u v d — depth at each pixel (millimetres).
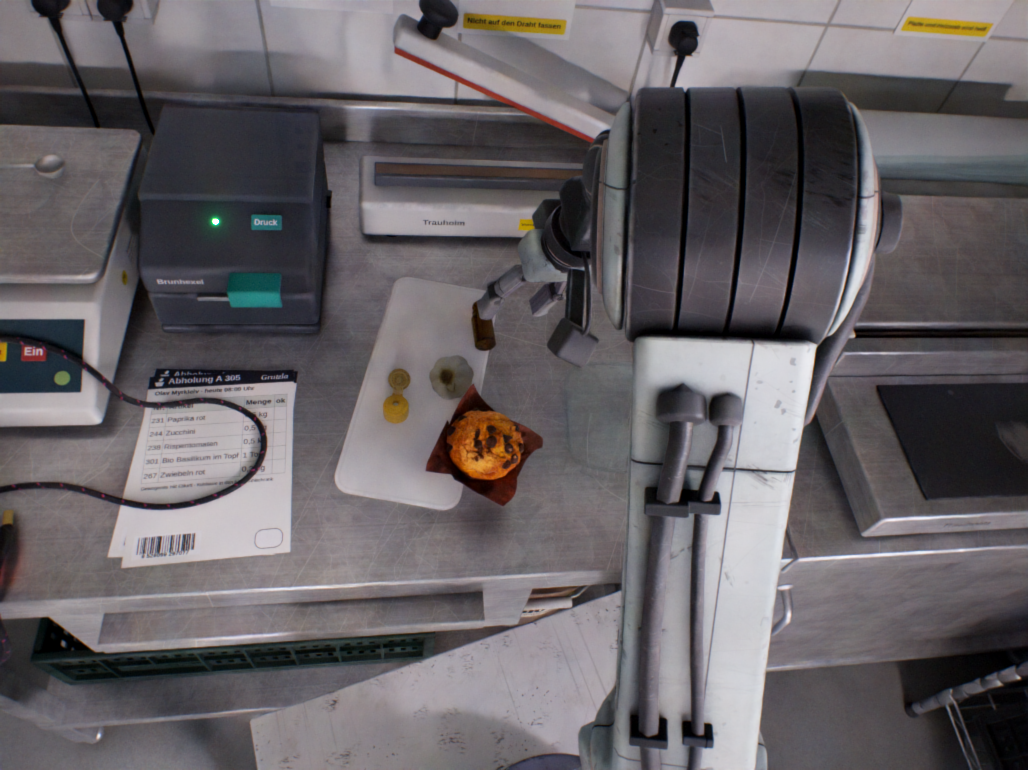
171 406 764
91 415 720
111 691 1233
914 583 1027
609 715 277
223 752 1376
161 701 1234
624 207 175
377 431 784
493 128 1051
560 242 507
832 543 782
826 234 166
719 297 177
